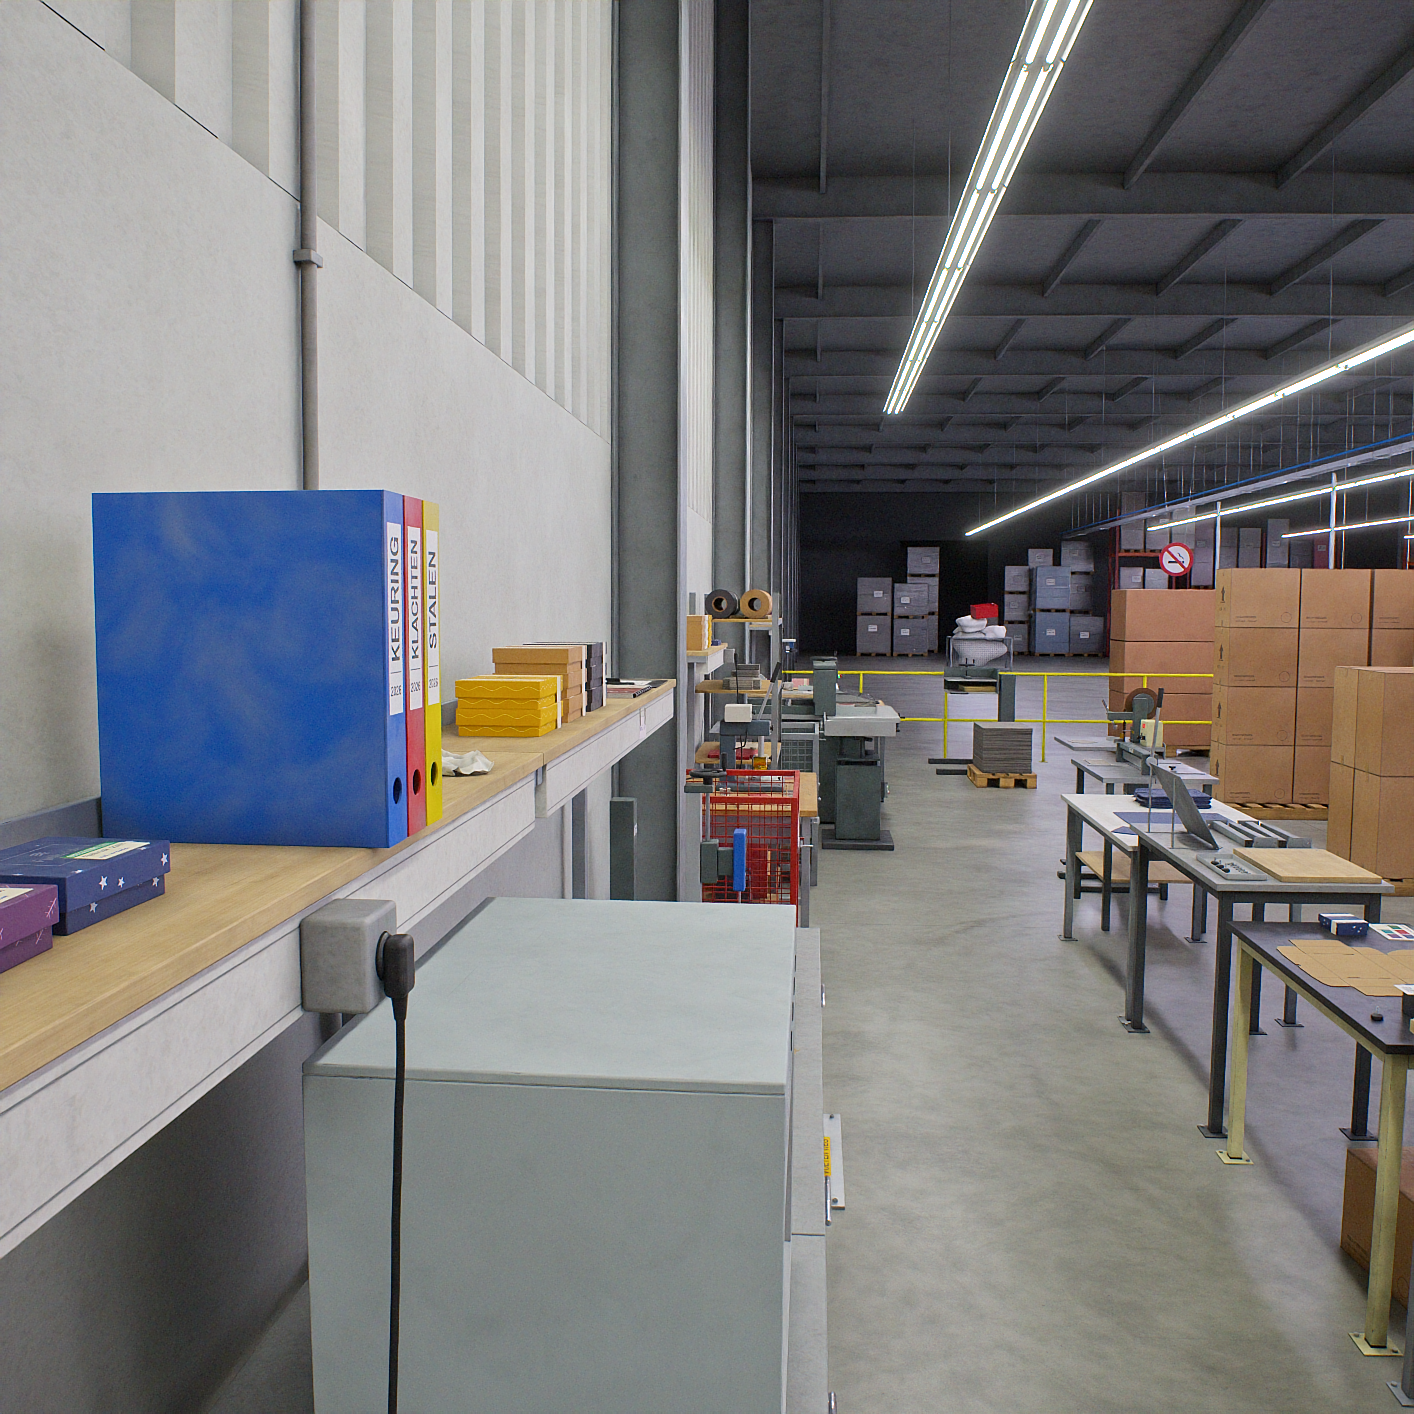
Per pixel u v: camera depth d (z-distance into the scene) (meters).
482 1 2.655
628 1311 1.119
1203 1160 4.105
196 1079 0.800
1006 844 9.621
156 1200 1.368
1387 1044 2.927
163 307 1.368
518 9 3.039
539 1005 1.298
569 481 3.702
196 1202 1.460
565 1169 1.114
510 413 2.970
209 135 1.463
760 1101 1.094
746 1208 1.102
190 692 1.113
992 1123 4.421
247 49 1.601
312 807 1.112
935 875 8.515
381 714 1.100
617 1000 1.317
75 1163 0.663
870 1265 3.457
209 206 1.468
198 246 1.444
